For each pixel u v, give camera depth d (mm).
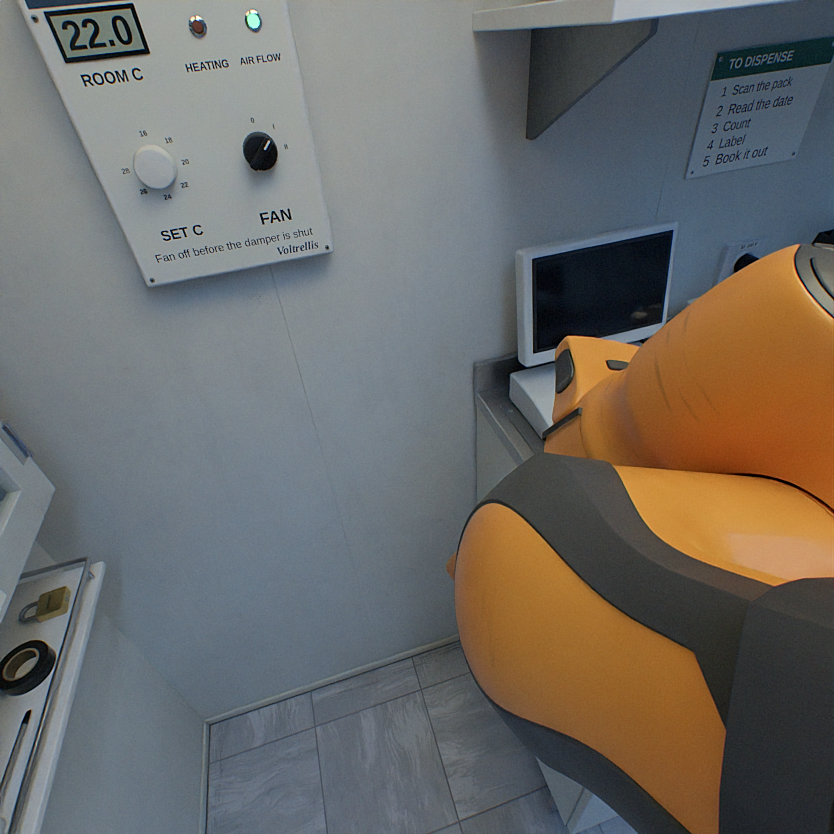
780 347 159
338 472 921
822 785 69
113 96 485
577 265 686
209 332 691
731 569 105
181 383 725
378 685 1375
